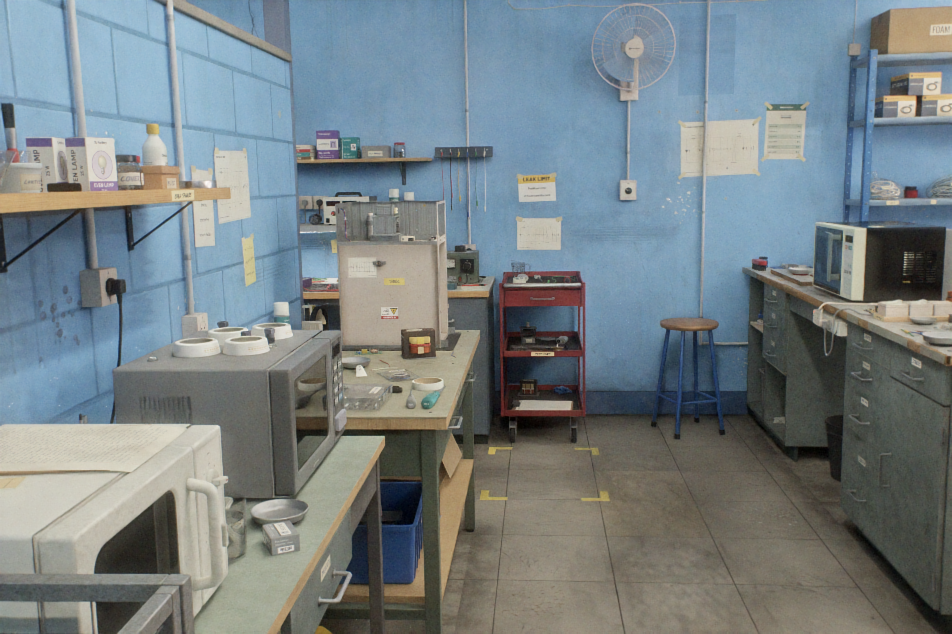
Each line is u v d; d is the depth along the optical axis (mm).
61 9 1805
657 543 3457
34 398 1692
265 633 1268
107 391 1976
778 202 5092
